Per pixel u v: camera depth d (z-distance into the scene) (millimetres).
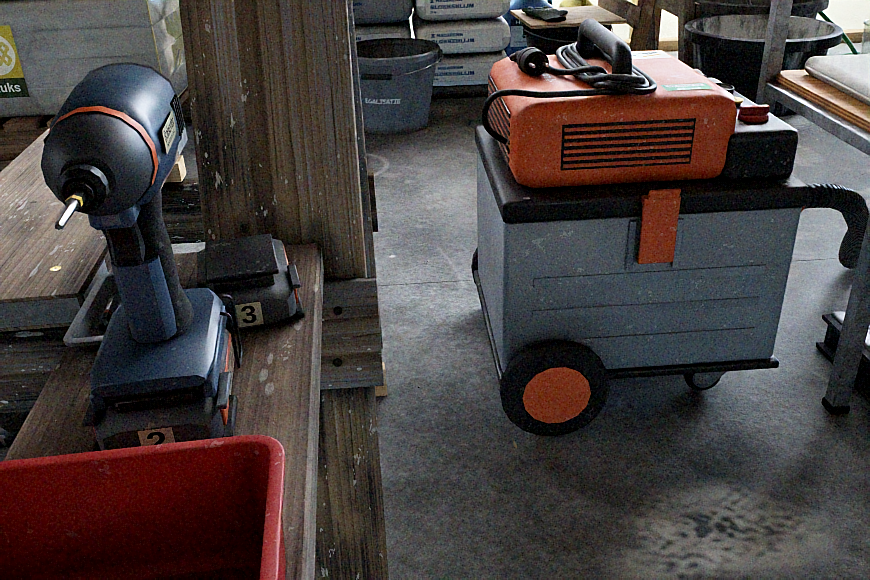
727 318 1118
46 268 739
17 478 379
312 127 762
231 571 409
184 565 412
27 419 535
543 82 1066
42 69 2274
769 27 1296
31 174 974
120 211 423
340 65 754
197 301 551
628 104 991
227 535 410
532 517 1011
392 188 2054
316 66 753
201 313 537
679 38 2775
